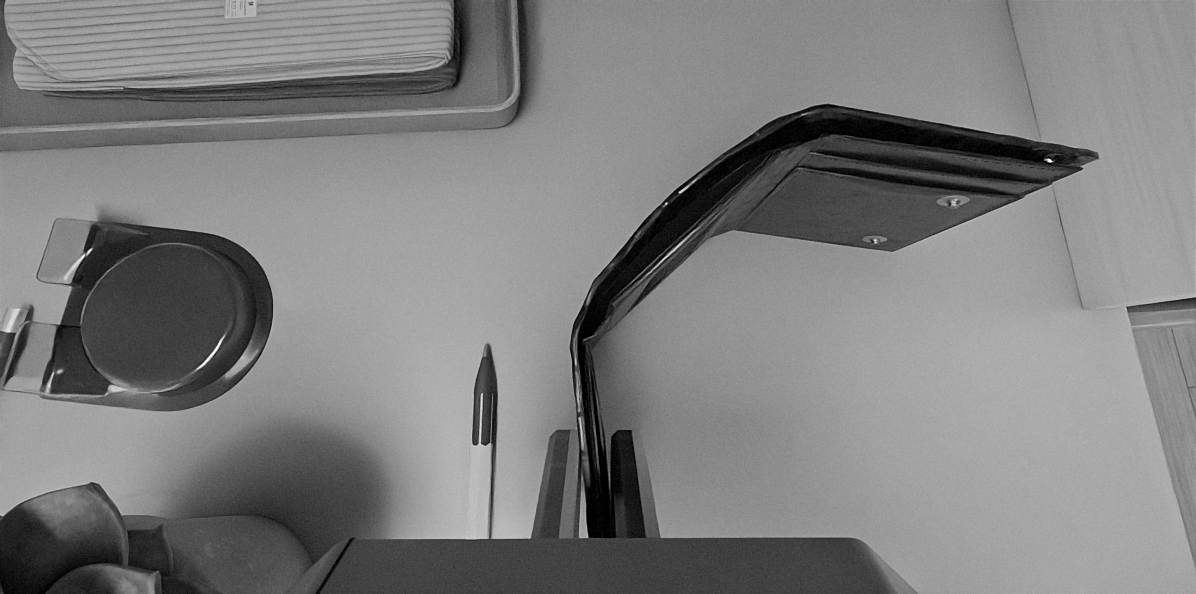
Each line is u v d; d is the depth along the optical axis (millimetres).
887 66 285
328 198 257
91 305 229
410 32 242
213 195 255
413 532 230
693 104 276
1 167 253
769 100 278
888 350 254
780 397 248
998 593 235
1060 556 239
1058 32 266
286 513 229
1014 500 243
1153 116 225
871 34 288
